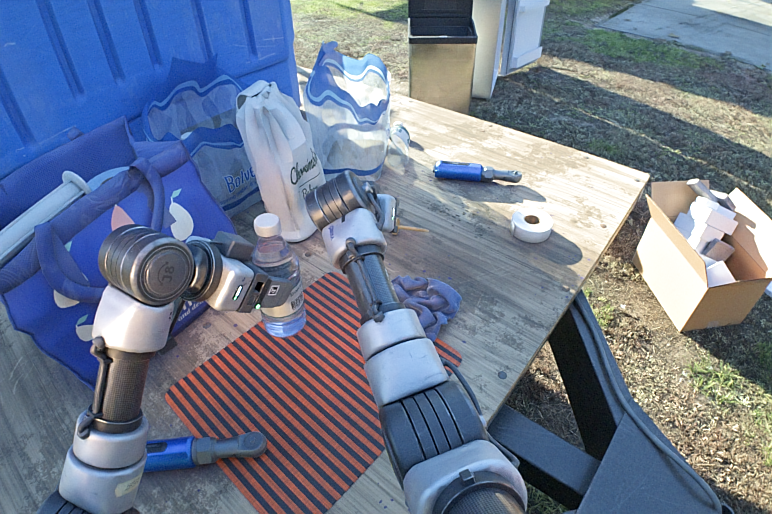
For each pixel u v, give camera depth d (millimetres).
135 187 629
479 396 663
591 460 722
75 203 543
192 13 920
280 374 696
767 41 4298
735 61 3646
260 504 548
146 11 845
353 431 624
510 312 785
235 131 902
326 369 702
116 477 404
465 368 700
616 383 749
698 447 1131
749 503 998
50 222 521
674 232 1367
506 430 771
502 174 1075
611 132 2526
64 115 807
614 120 2646
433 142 1265
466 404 392
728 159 2301
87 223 560
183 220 689
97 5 770
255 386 681
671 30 4340
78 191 574
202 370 703
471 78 2306
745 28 4665
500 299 809
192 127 1383
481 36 2614
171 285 416
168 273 409
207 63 930
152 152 687
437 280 789
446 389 414
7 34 664
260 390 675
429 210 1019
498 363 706
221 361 716
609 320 1490
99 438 397
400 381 426
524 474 760
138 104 918
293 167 841
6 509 520
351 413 645
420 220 992
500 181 1105
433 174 1136
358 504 550
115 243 403
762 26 4841
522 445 749
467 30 2389
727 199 1446
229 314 794
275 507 545
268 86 835
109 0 777
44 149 803
